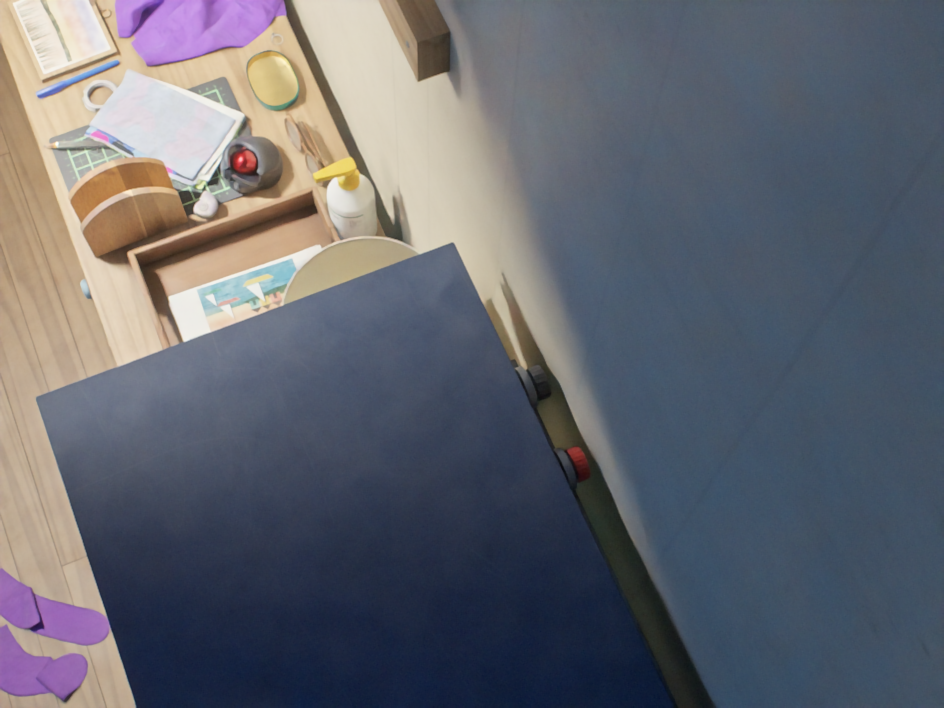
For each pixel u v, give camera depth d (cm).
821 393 79.6
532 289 139.5
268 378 141.4
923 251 62.6
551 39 103.2
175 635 130.8
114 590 132.4
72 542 268.8
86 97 214.7
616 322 114.8
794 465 88.0
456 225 165.0
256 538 134.7
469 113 137.2
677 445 111.1
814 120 68.0
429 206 177.4
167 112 213.0
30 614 260.8
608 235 107.8
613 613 132.6
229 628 131.2
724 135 79.2
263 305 200.9
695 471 109.1
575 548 135.1
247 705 128.4
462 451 138.8
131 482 136.7
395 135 181.9
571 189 112.9
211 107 213.5
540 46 106.5
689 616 127.9
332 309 144.7
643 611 145.7
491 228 147.2
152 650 130.2
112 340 199.8
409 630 131.5
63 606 263.6
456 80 137.3
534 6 104.2
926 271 63.0
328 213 202.0
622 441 127.6
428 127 159.2
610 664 130.7
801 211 73.2
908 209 62.5
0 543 268.4
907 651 81.6
